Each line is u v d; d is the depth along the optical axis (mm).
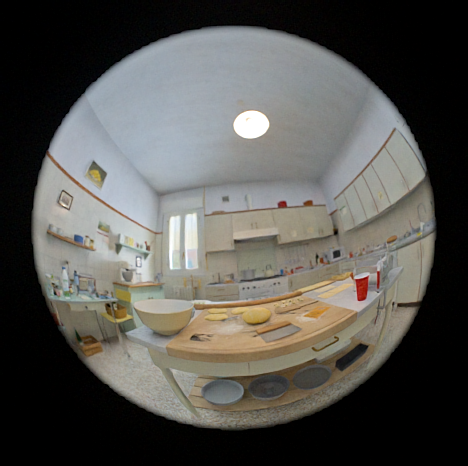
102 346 408
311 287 820
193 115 1370
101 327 663
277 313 470
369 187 1193
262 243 2733
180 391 187
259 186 3154
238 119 1003
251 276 2273
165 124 1387
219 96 1123
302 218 2508
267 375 410
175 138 1710
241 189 3144
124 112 841
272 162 2555
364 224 1665
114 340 699
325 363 357
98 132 763
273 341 255
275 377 382
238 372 240
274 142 2019
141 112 1006
